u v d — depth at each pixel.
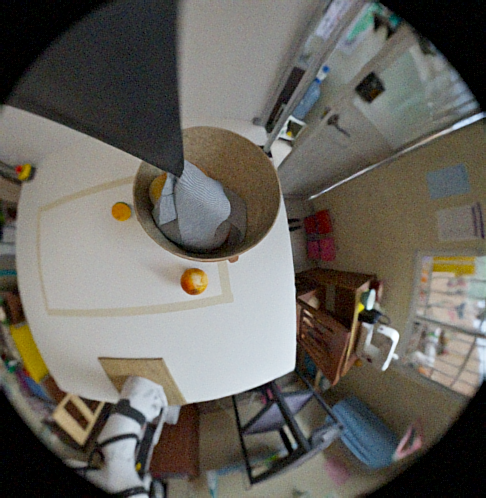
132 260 0.284
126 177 0.279
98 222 0.252
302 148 0.499
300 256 1.373
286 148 1.419
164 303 0.303
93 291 0.238
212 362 0.327
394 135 0.278
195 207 0.116
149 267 0.297
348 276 0.875
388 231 0.598
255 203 0.290
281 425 0.535
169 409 0.529
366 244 0.797
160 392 0.246
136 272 0.286
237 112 0.353
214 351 0.331
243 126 0.392
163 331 0.295
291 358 0.410
